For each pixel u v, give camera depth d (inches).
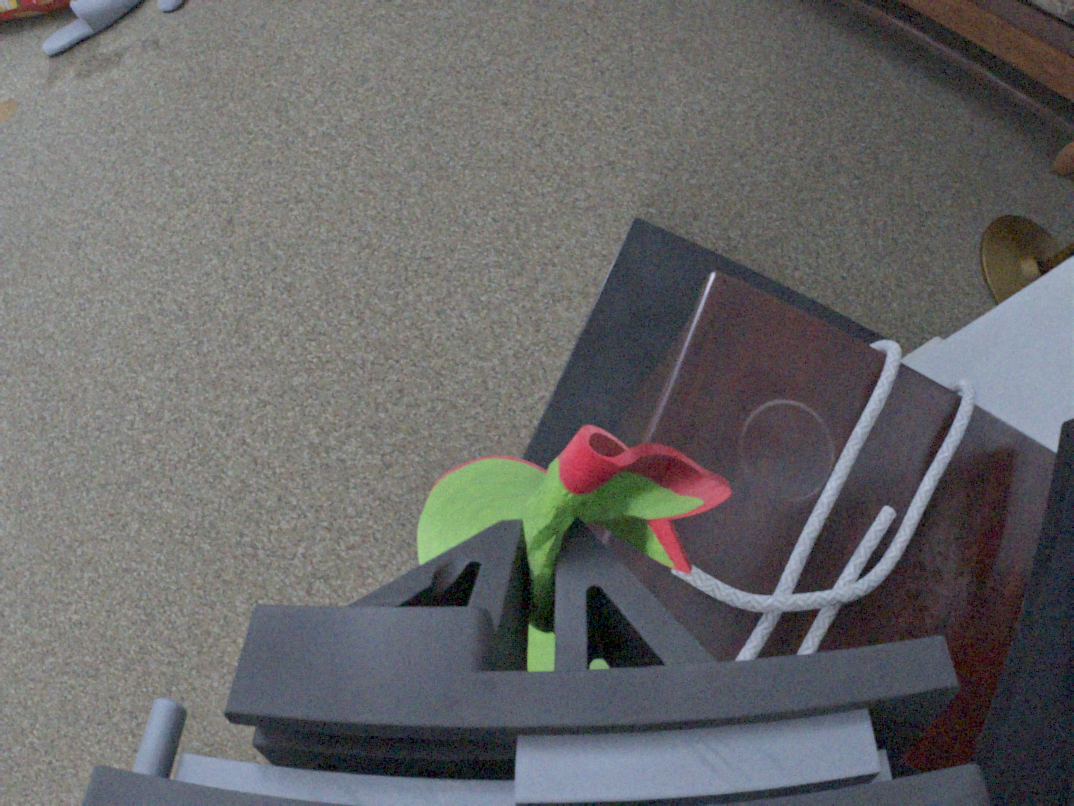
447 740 3.21
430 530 9.57
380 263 44.39
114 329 42.56
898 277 46.09
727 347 17.93
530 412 42.48
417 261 44.53
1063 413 22.86
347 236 44.77
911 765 15.43
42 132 46.34
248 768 3.03
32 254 43.68
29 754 35.38
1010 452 17.64
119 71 47.91
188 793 2.62
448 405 42.35
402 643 3.20
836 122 49.18
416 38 49.14
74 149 45.96
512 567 4.34
